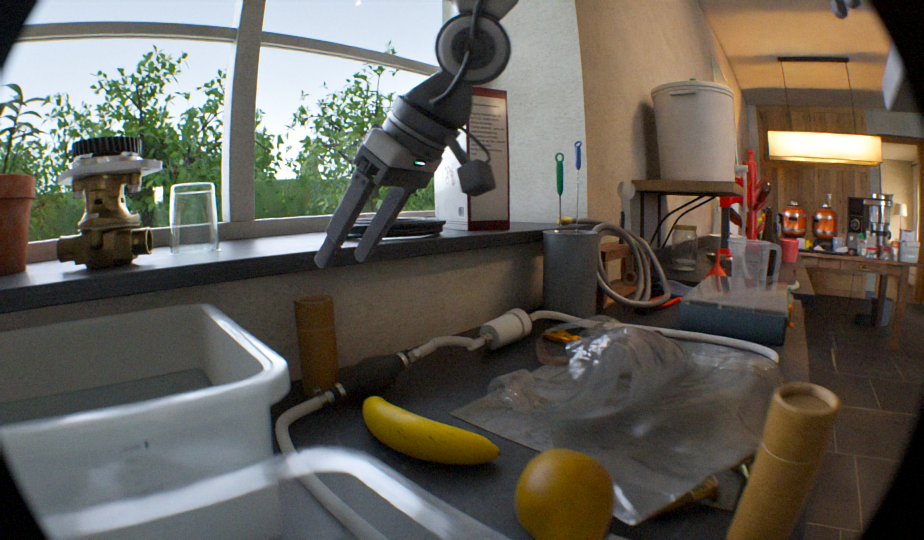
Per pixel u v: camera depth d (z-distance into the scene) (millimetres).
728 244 1535
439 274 665
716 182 1014
